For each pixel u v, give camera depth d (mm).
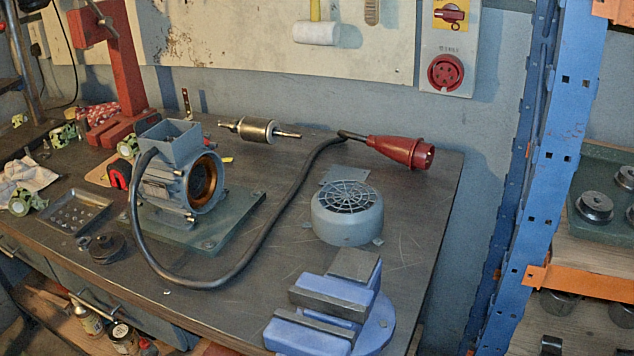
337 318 512
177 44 1156
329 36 888
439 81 858
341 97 1079
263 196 870
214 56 1129
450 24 809
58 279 933
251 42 1058
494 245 1060
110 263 722
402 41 903
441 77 851
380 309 597
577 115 429
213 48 1115
